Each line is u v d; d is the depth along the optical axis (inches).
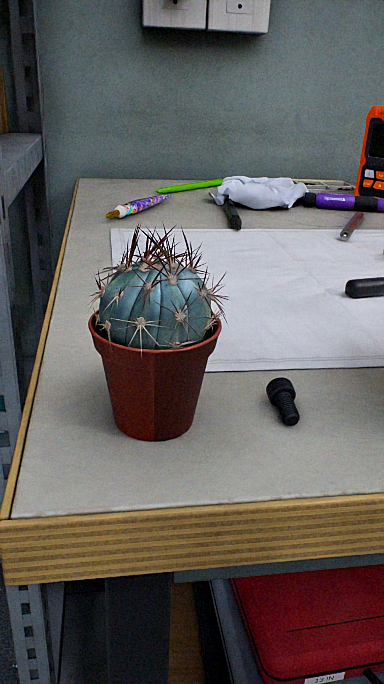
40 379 10.86
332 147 33.64
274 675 21.80
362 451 9.17
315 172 34.16
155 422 8.90
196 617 29.34
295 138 33.08
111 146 31.74
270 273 17.31
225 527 7.96
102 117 31.01
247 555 8.28
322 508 8.08
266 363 11.80
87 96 30.43
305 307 14.84
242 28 29.05
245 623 24.41
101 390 10.58
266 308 14.65
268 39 30.53
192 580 10.42
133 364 8.19
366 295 15.59
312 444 9.29
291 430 9.64
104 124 31.18
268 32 30.37
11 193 19.44
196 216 24.19
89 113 30.82
